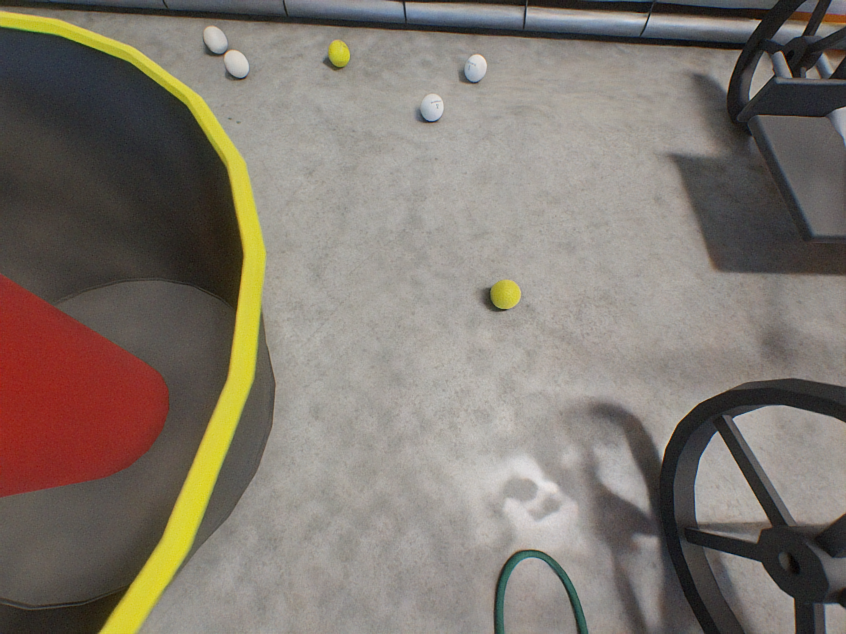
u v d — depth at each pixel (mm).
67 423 293
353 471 421
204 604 369
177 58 703
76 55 290
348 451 429
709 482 424
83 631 304
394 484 416
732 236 565
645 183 603
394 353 478
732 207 587
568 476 424
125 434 367
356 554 389
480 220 566
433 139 632
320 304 504
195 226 393
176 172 340
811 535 264
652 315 508
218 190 290
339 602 372
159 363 458
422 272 527
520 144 632
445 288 518
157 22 746
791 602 380
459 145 628
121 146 349
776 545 279
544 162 617
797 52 546
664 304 515
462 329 494
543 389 463
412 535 397
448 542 395
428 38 745
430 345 484
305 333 486
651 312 510
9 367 240
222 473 212
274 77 687
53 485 338
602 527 404
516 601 376
